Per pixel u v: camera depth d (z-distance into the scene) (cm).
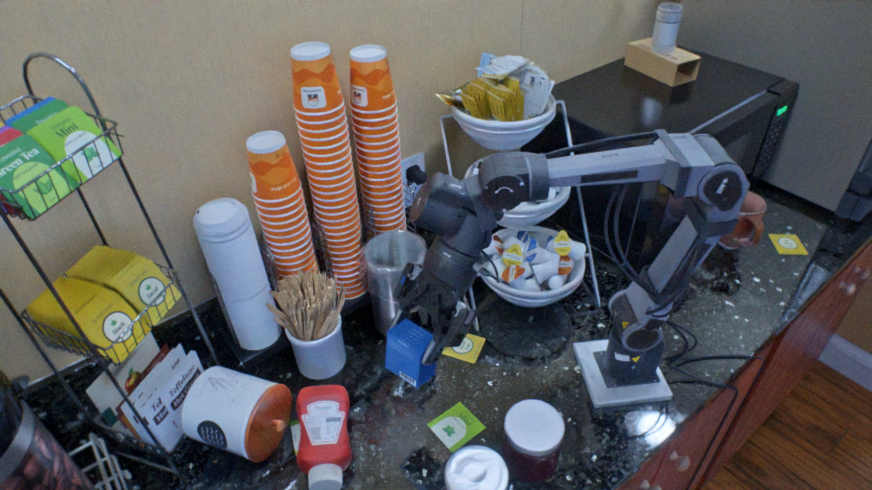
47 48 68.8
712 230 73.8
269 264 94.0
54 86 71.3
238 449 82.5
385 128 95.0
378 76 89.6
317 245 105.2
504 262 104.3
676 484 125.5
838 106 120.0
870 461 175.5
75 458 89.0
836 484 170.3
